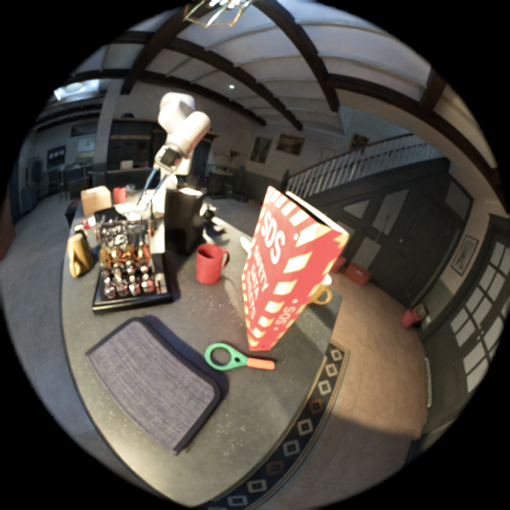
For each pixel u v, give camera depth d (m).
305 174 3.718
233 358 0.278
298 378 0.273
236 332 0.345
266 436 0.153
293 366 0.299
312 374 0.286
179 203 0.429
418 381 0.728
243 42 0.563
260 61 0.953
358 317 1.614
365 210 2.301
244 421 0.175
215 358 0.276
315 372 0.291
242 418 0.180
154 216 0.718
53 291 0.568
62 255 0.896
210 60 0.840
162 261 0.427
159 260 0.422
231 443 0.131
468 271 0.729
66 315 0.168
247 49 0.704
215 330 0.333
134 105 1.348
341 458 0.278
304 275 0.192
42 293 0.443
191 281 0.440
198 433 0.134
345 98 1.254
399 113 0.824
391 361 1.054
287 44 0.524
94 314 0.225
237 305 0.418
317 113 2.100
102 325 0.219
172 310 0.338
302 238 0.182
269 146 4.000
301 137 3.380
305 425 0.571
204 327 0.331
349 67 0.575
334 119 2.122
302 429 0.545
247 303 0.395
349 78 0.750
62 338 0.396
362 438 0.390
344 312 1.641
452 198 1.025
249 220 3.354
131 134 1.722
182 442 0.098
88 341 0.169
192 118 0.281
